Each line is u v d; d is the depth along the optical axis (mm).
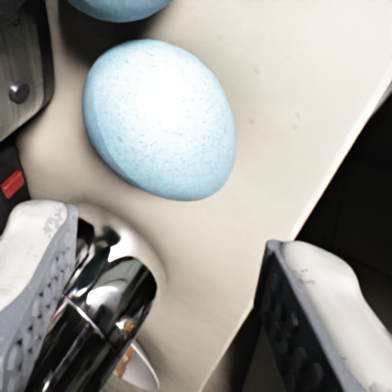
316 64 131
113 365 237
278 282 61
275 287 62
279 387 735
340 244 892
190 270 264
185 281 277
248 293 235
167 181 133
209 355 326
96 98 135
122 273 249
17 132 312
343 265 61
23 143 317
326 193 1099
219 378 1180
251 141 167
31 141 305
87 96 141
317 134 145
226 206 202
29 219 68
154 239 271
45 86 216
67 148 275
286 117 149
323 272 58
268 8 130
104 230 264
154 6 110
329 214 956
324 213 1006
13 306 50
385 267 843
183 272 272
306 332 51
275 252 65
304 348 51
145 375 439
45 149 298
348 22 117
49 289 58
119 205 275
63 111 250
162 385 465
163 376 442
